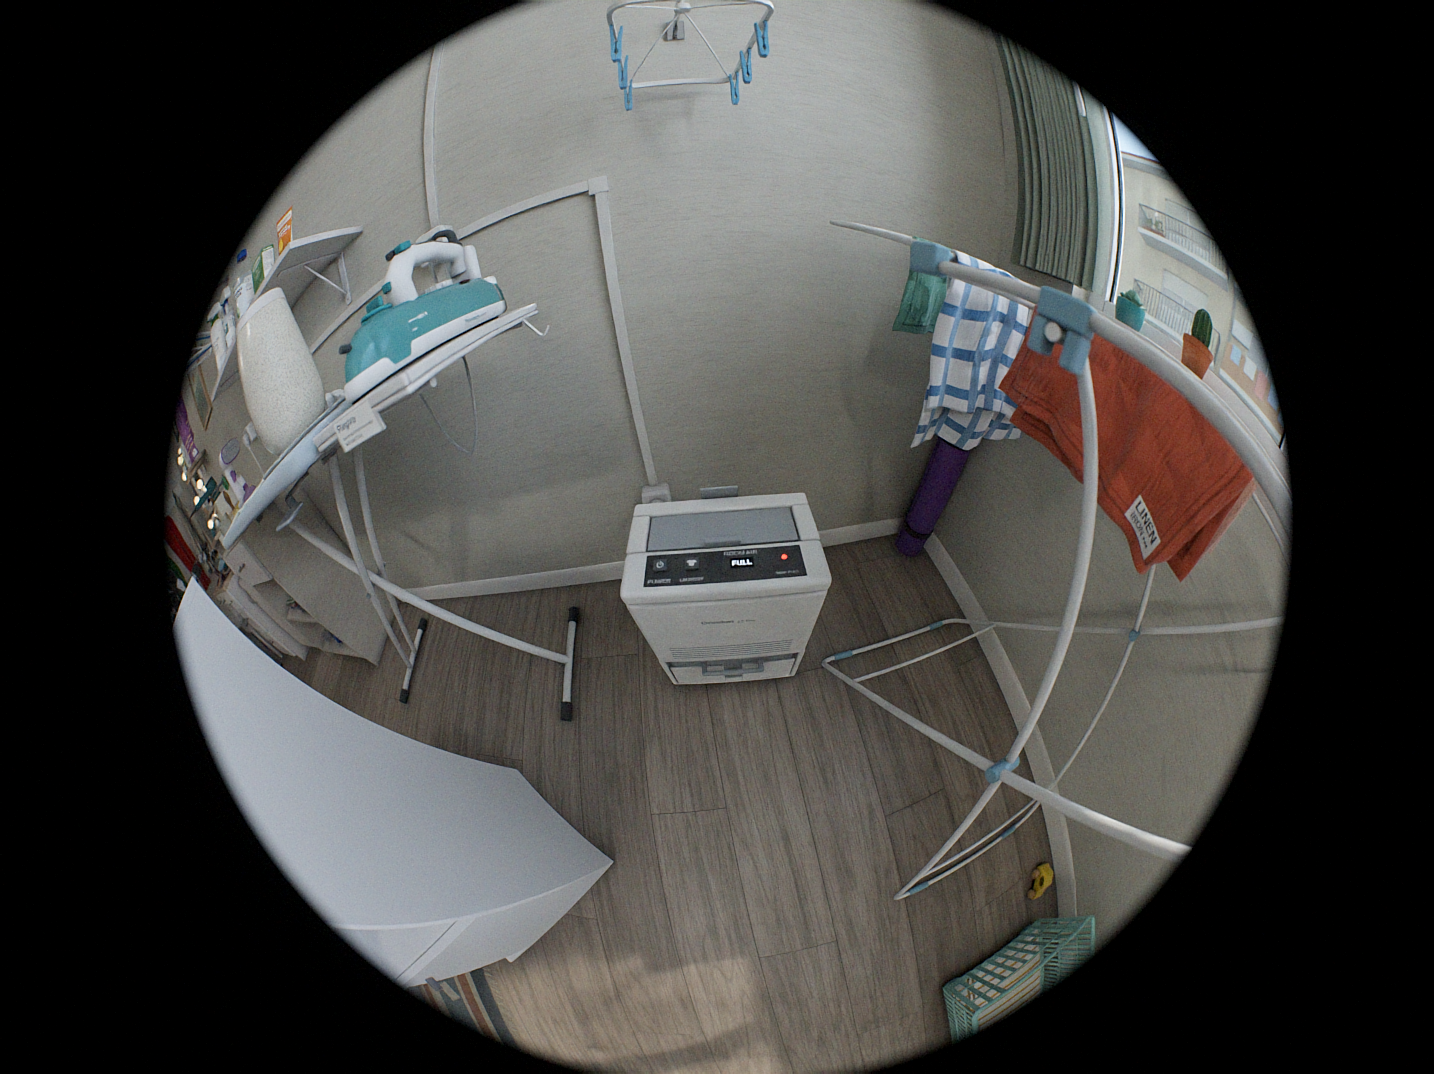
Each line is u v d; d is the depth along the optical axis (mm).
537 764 654
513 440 679
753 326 603
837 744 702
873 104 202
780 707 791
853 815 558
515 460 719
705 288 530
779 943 310
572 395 640
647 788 639
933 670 808
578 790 618
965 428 447
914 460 950
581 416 682
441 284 215
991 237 413
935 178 327
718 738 738
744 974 235
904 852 453
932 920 265
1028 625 569
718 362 653
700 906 405
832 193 391
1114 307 231
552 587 1090
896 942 243
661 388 675
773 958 273
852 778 631
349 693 633
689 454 815
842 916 350
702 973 238
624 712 788
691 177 355
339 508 292
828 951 270
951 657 826
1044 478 561
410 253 146
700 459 832
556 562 1016
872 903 362
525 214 332
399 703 686
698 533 562
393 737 269
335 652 684
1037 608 608
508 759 649
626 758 695
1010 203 306
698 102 223
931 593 998
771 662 726
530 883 220
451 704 737
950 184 329
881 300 574
